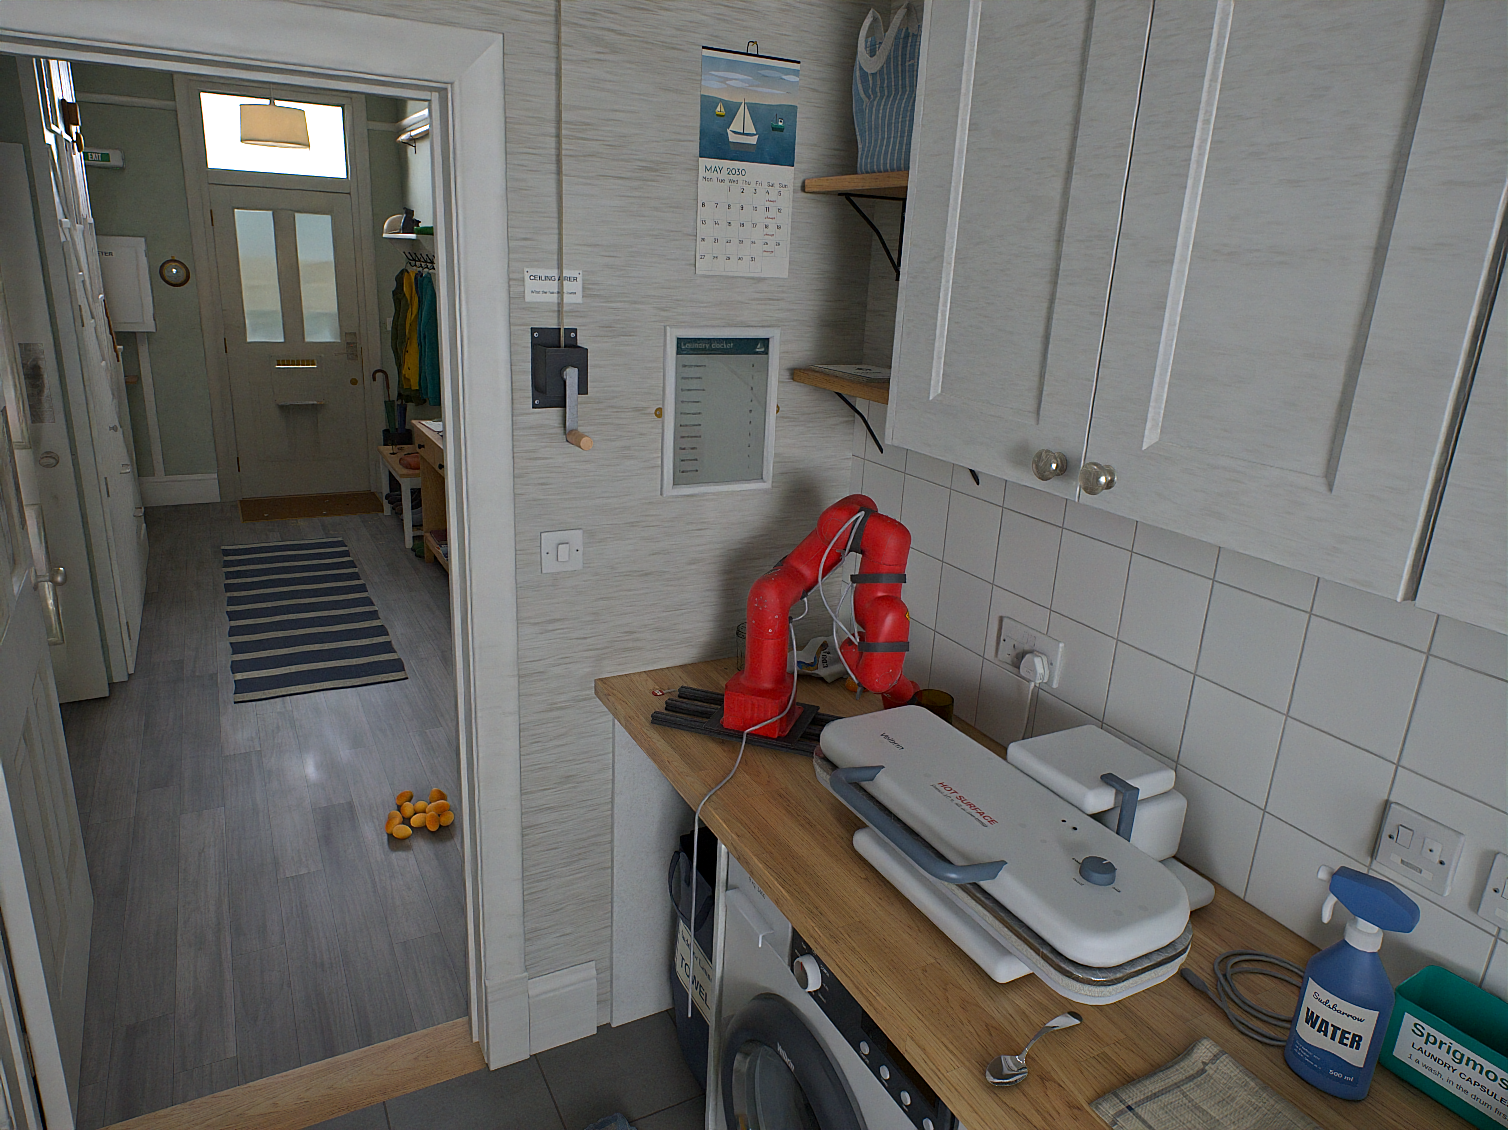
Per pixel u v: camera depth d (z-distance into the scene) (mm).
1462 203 838
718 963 1767
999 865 1219
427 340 5815
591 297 1857
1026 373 1318
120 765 3406
